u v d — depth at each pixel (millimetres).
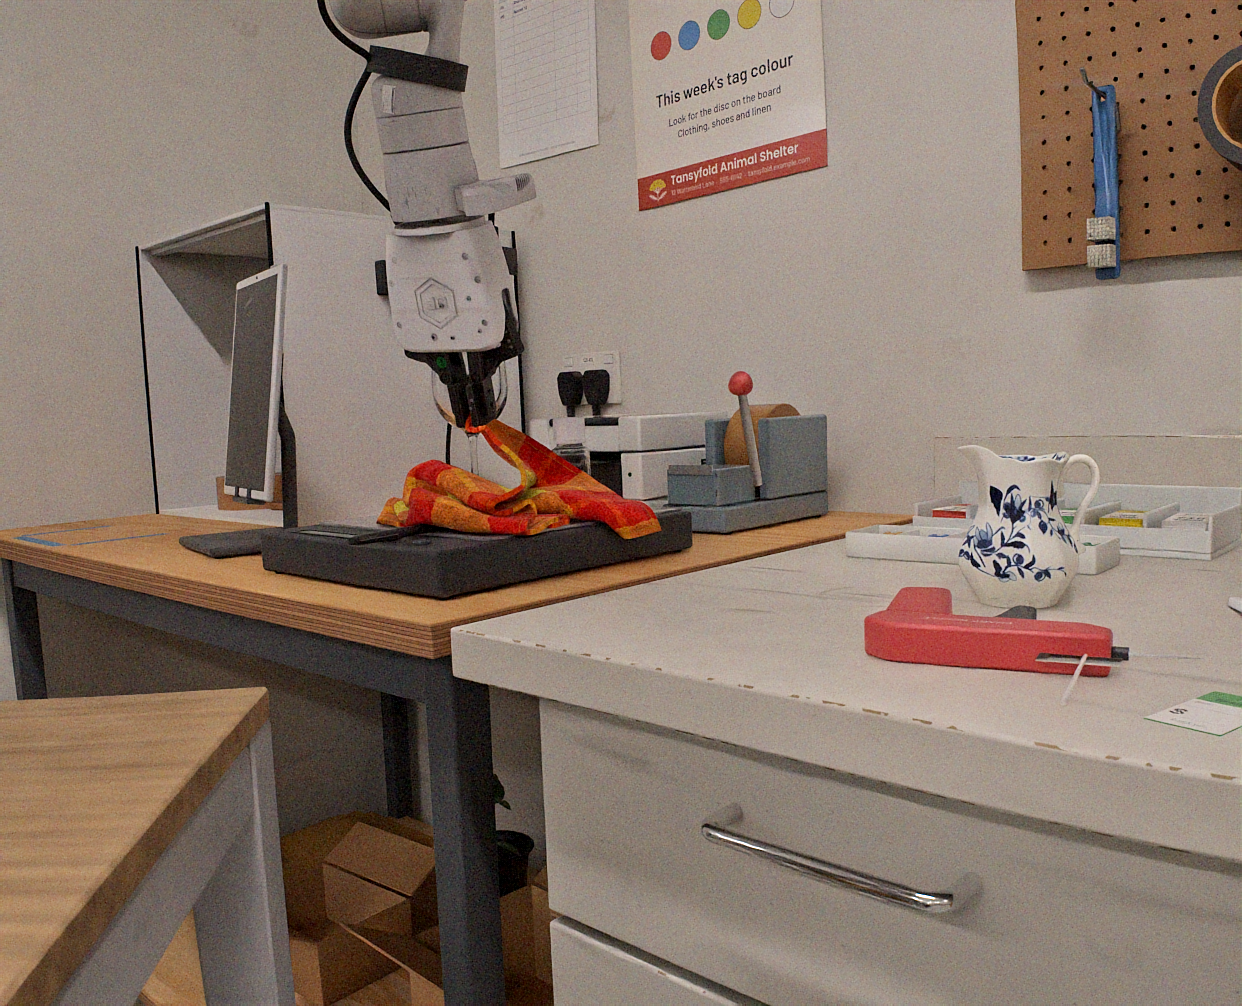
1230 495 901
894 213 1202
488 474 1583
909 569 852
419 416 1488
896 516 1211
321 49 1839
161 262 1606
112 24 1569
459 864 770
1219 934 422
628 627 674
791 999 583
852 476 1275
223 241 1548
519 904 1355
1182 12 946
